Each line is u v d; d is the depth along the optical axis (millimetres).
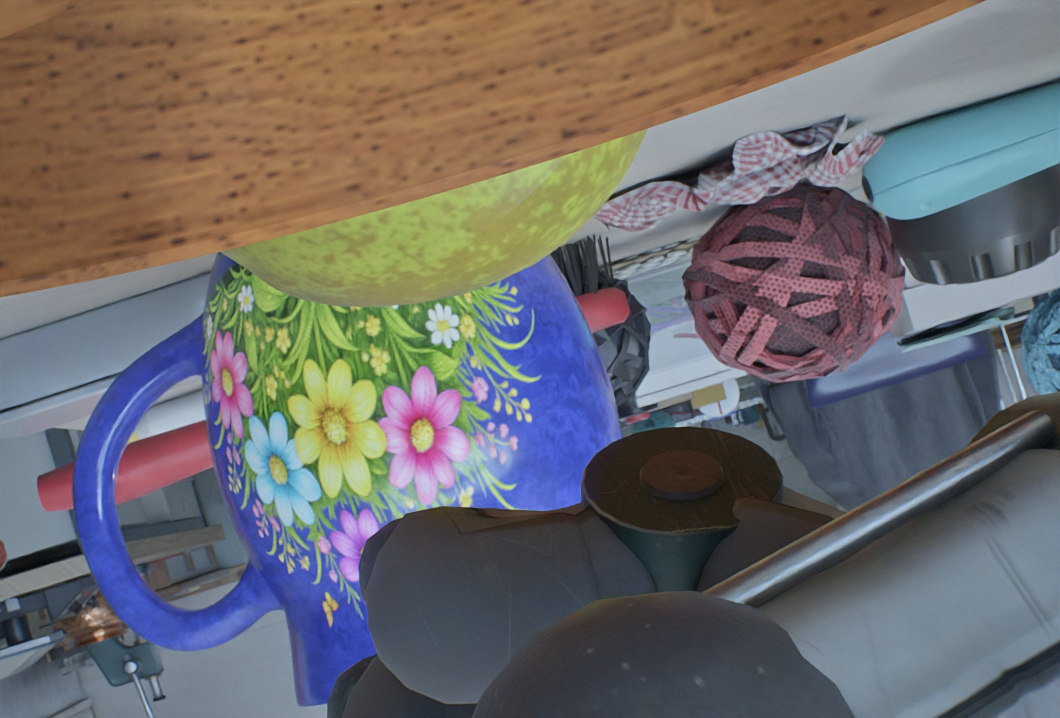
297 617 588
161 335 703
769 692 121
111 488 622
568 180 276
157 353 616
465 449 562
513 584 167
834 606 128
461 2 225
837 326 998
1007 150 891
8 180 208
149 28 216
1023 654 128
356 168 226
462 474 562
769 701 120
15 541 4358
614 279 1055
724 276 996
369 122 226
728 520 169
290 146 224
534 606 167
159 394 619
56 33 210
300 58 223
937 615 129
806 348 1005
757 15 222
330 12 223
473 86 227
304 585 579
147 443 985
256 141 223
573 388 581
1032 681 127
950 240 943
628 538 169
